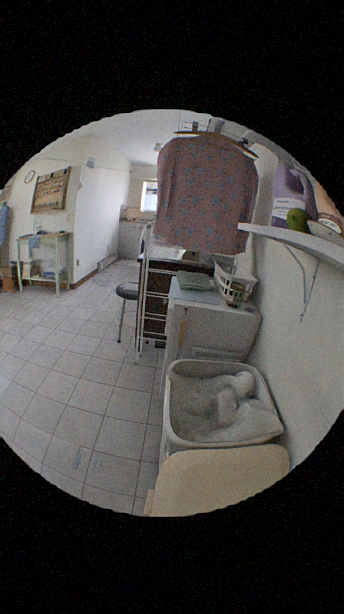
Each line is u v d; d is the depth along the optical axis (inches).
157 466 29.78
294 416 15.63
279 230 9.88
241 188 30.22
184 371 26.98
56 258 81.22
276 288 26.24
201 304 30.10
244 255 41.65
